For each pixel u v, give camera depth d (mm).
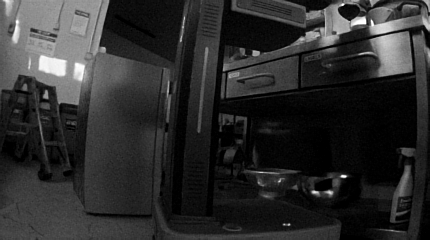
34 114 1712
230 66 1526
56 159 2748
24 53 2588
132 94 1478
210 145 716
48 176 1644
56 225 903
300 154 1873
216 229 630
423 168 731
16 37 2509
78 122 1551
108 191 1303
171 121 804
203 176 694
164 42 7602
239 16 856
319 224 714
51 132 2460
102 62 1372
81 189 1282
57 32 2916
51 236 772
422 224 757
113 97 1399
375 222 875
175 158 694
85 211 1188
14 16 2471
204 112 724
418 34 820
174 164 692
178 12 5981
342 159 1625
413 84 897
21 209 898
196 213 669
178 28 6678
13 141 2121
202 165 698
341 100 1285
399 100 1201
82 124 1415
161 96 1597
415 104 1281
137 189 1421
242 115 2161
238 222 715
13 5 2465
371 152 1490
